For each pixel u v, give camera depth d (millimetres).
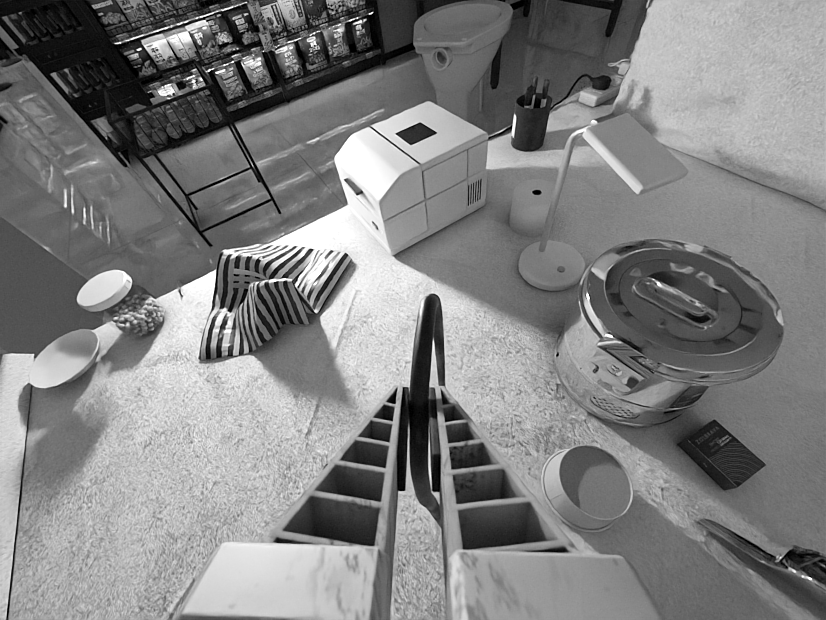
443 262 658
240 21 2553
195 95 1512
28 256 1487
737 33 595
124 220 2283
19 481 511
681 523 381
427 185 604
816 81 545
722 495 391
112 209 2386
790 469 397
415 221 647
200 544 433
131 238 2151
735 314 335
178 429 529
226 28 2718
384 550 52
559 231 665
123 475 498
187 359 605
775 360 470
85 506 479
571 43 2981
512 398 488
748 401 445
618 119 390
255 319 578
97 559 438
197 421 533
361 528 63
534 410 474
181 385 575
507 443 454
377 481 71
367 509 61
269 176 2363
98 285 586
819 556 308
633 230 642
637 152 368
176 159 2698
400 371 536
